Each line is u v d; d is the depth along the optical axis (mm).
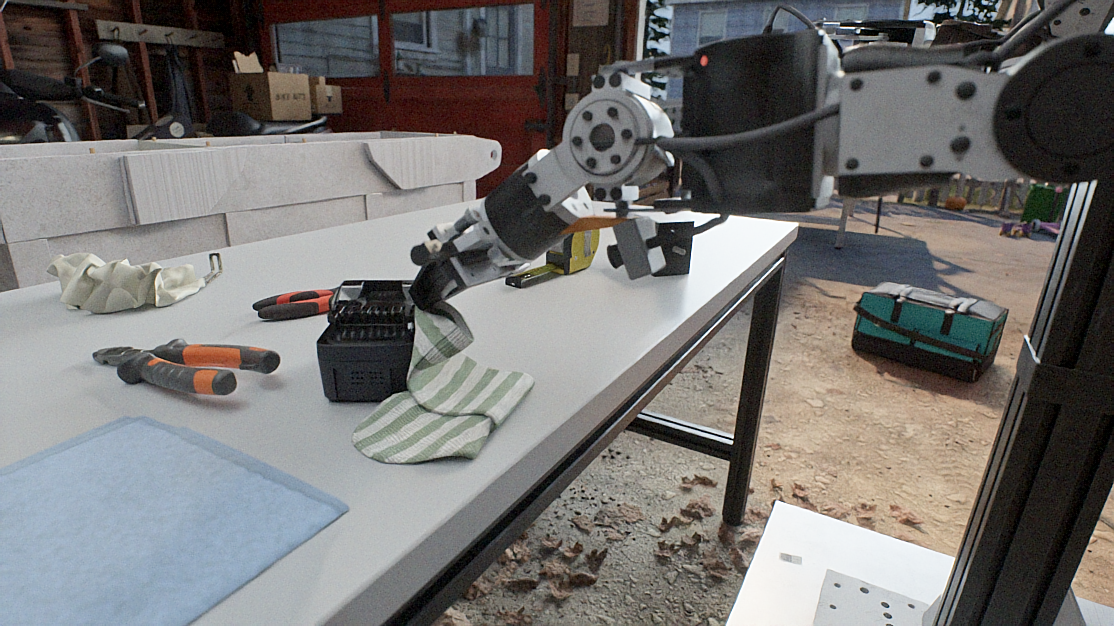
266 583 281
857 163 270
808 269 3884
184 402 449
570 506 1523
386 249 938
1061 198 5366
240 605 268
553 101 3437
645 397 619
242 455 377
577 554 1350
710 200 318
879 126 262
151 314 633
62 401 445
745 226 1190
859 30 675
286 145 1220
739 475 1419
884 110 259
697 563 1333
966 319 2257
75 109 3784
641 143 330
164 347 495
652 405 2051
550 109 3428
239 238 1180
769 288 1260
